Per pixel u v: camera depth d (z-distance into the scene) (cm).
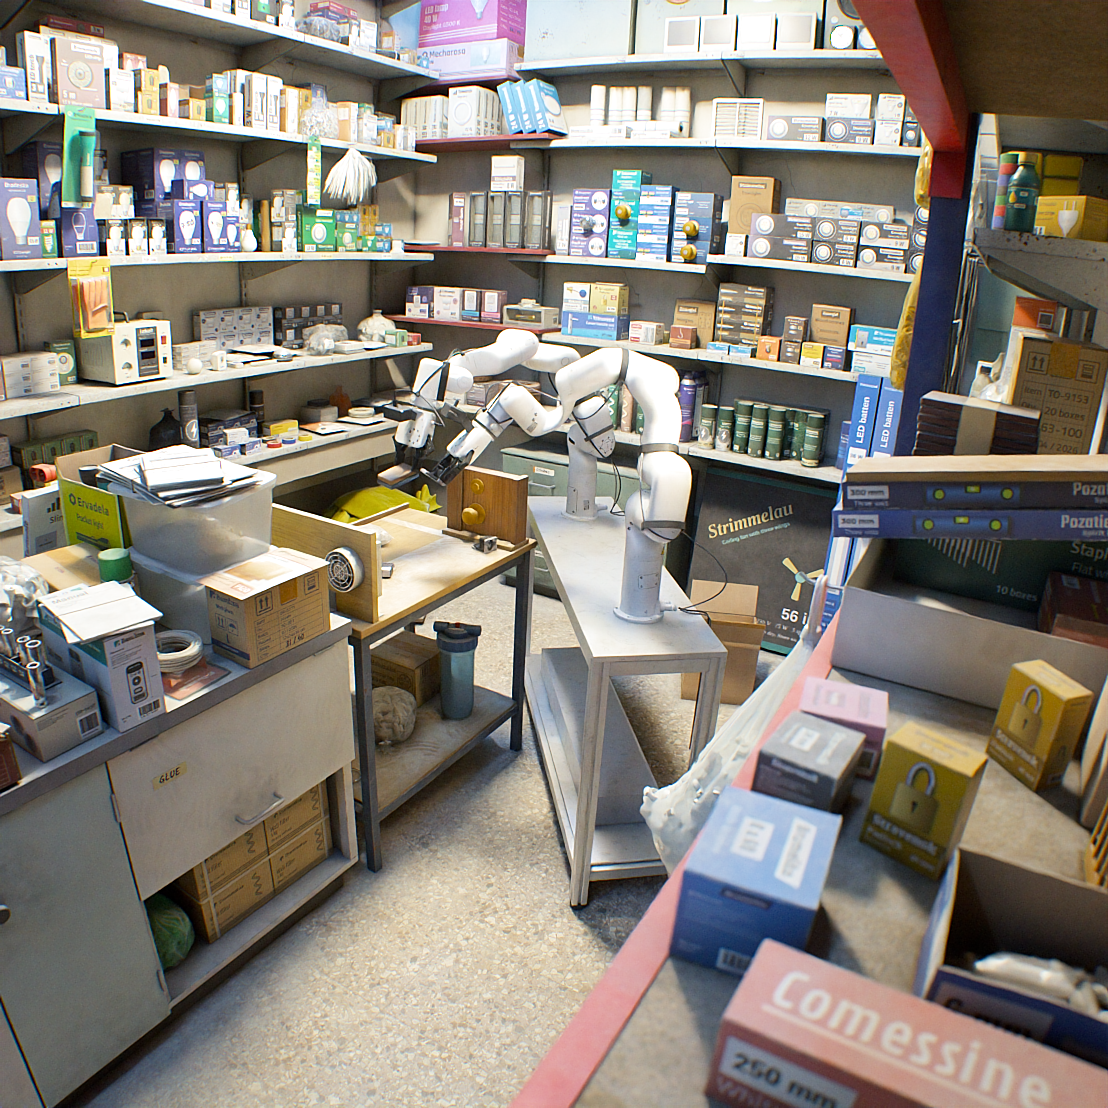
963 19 59.2
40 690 122.2
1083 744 66.3
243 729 160.5
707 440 334.6
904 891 49.6
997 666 70.7
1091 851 50.2
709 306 329.5
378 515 260.9
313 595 169.9
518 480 234.0
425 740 242.6
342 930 193.7
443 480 206.7
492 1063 160.3
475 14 331.0
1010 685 62.2
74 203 221.6
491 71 335.4
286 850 190.1
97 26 228.9
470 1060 160.7
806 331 308.3
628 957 44.4
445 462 213.2
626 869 203.2
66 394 240.2
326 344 330.4
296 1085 151.0
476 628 246.0
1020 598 93.9
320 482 396.2
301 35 274.9
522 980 182.8
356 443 360.7
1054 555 90.5
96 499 173.8
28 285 237.6
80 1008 133.9
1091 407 123.0
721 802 47.9
